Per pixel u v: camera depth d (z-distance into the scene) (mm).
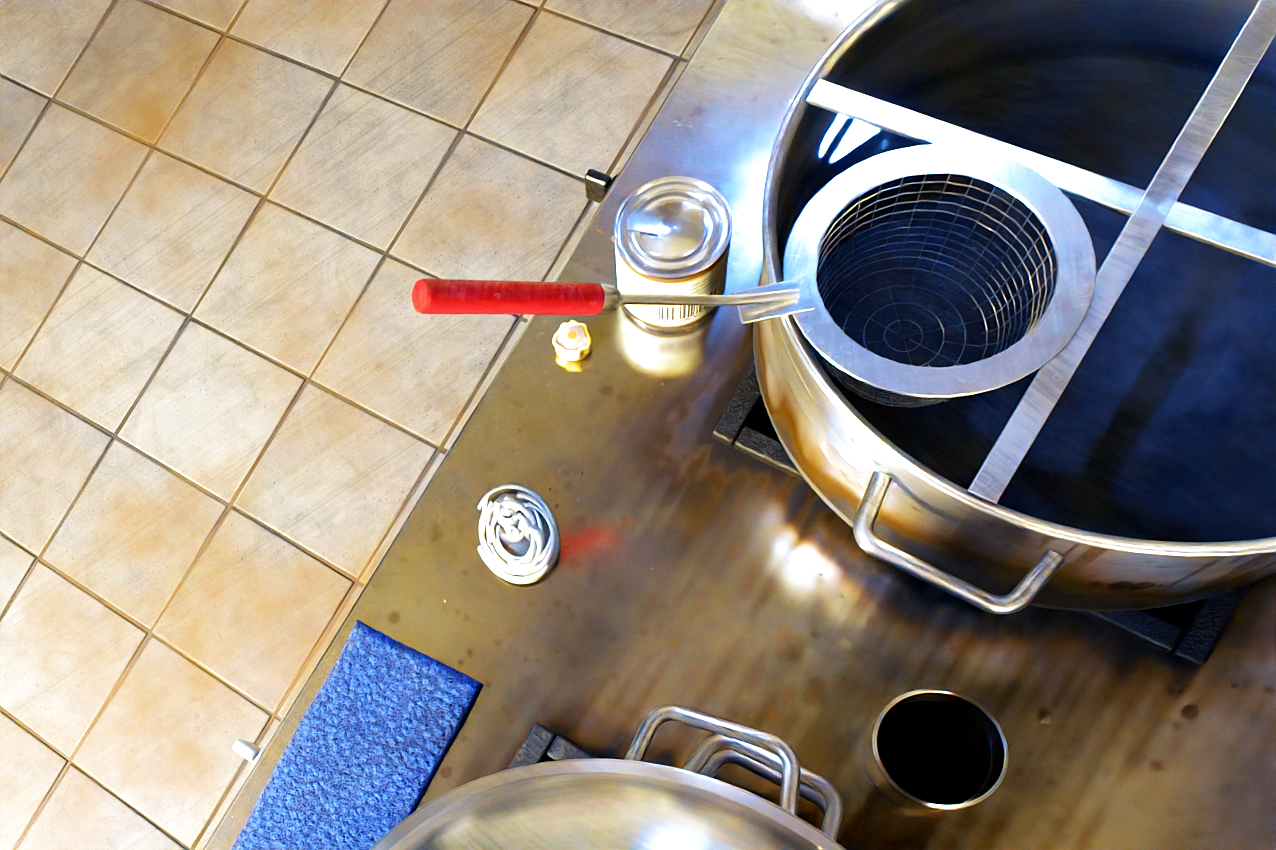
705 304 877
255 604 1849
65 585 1957
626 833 732
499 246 1864
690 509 1101
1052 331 825
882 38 951
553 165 1869
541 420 1163
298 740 1152
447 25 1982
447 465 1181
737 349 1122
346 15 2047
